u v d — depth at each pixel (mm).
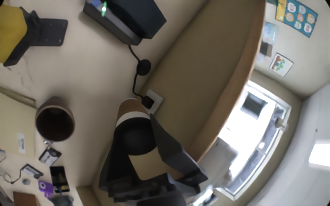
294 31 562
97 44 240
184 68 369
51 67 168
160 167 310
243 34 282
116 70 327
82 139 337
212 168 227
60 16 118
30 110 139
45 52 137
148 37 343
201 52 352
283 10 468
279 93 1808
